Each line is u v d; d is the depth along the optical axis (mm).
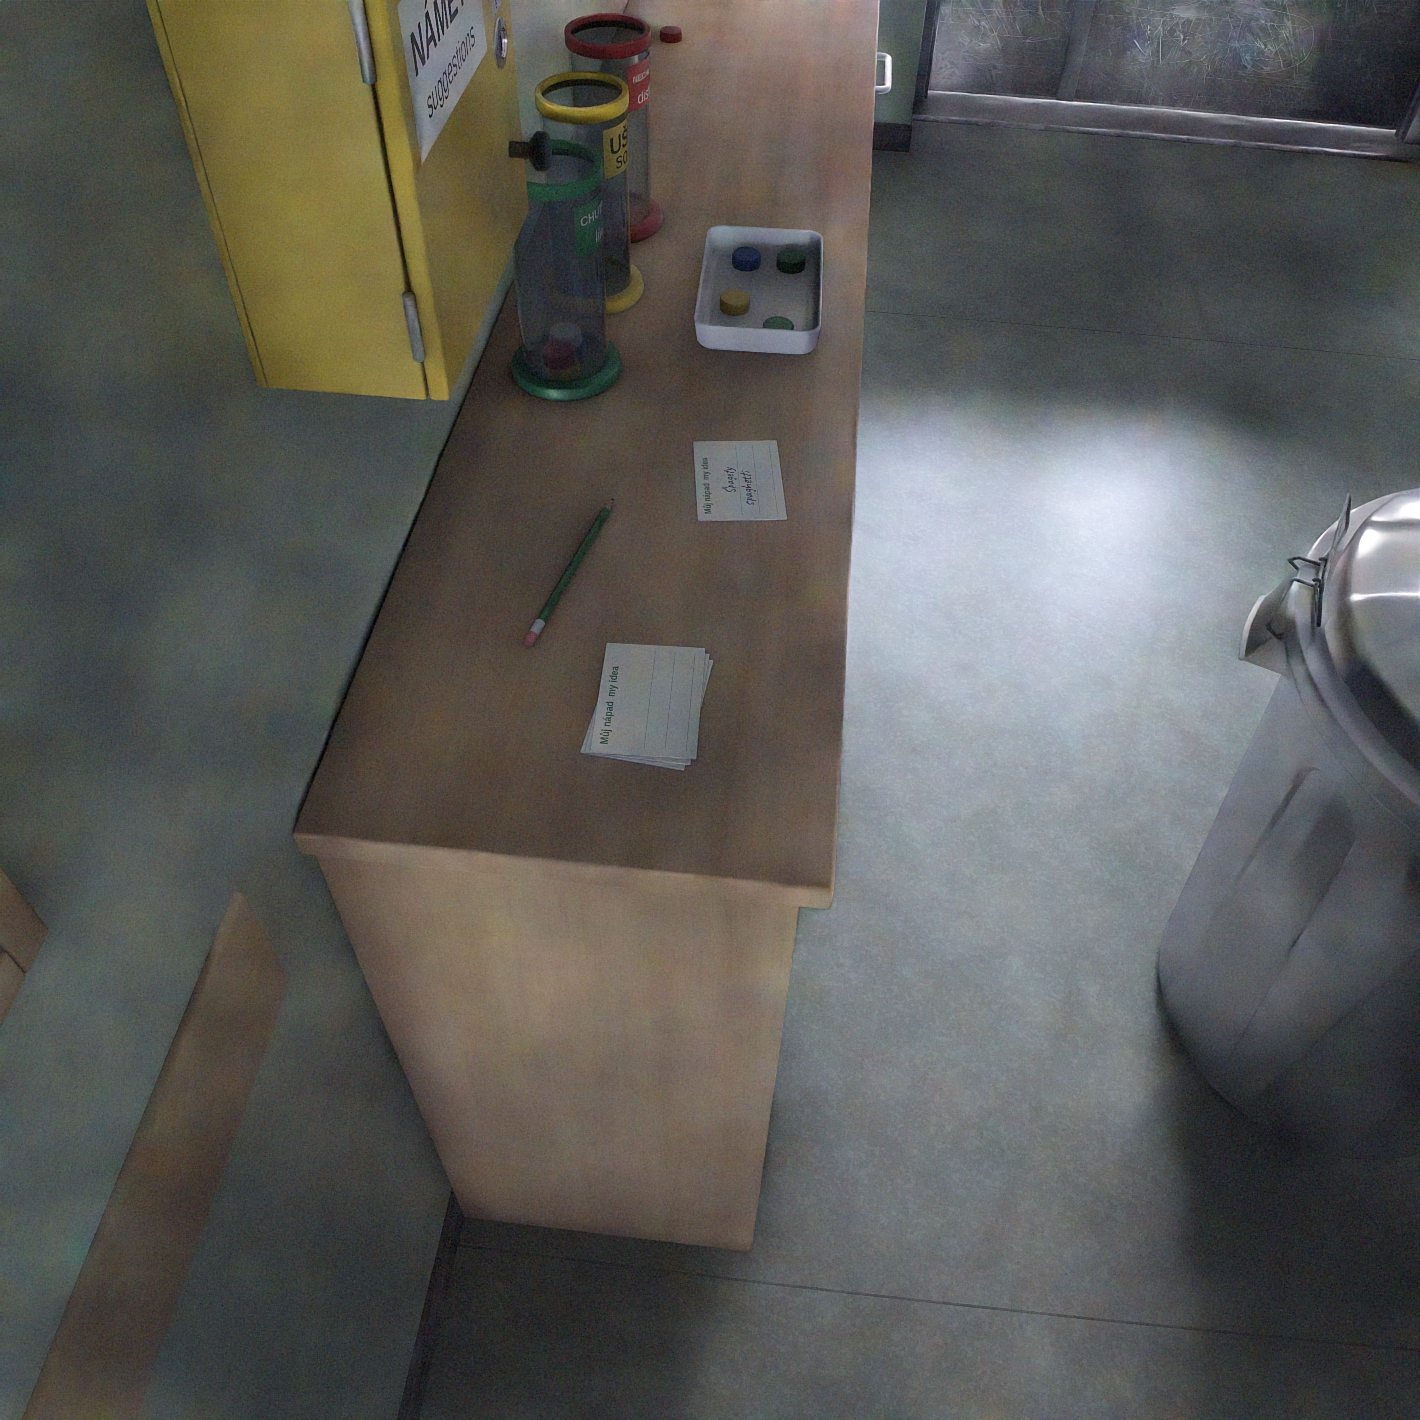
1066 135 3264
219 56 562
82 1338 595
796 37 1682
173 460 624
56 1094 568
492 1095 1146
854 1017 1610
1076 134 3269
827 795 850
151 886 643
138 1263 648
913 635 2057
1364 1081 1324
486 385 1146
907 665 2013
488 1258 1405
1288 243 2926
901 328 2645
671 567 993
